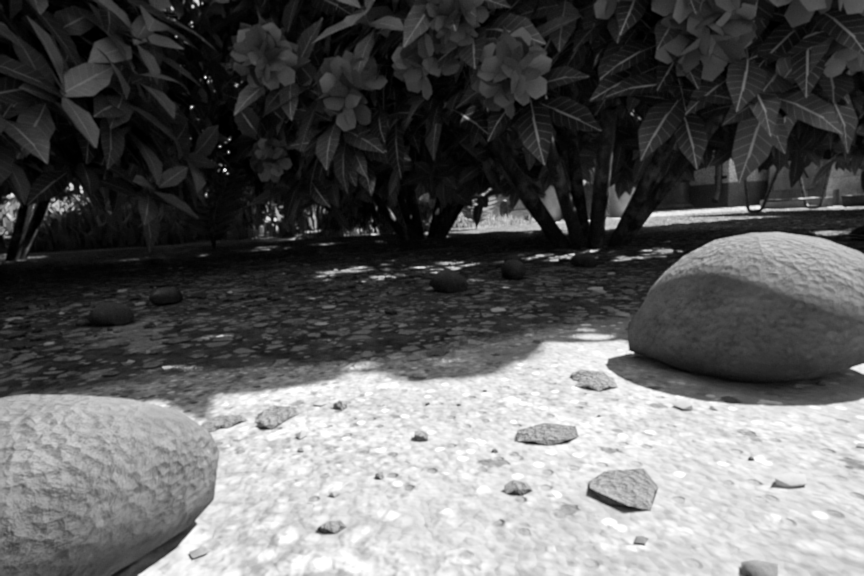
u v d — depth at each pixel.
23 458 0.167
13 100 0.858
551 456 0.268
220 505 0.239
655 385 0.363
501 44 0.838
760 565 0.178
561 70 0.904
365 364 0.451
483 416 0.324
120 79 0.991
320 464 0.273
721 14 0.713
